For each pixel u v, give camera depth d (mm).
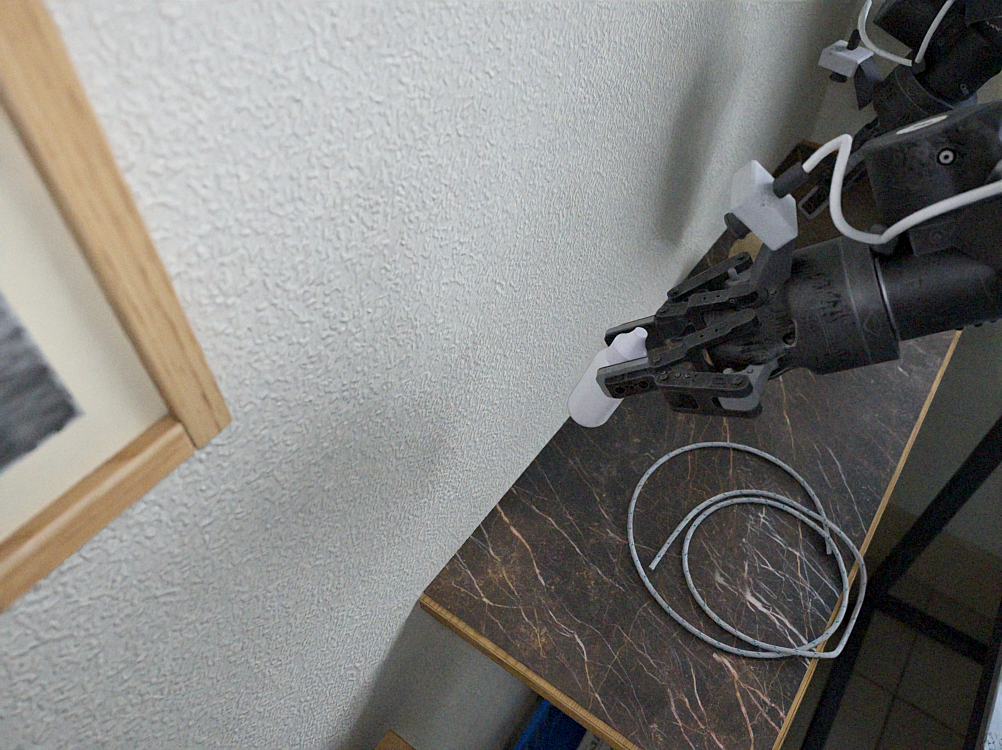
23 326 228
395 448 485
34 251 221
